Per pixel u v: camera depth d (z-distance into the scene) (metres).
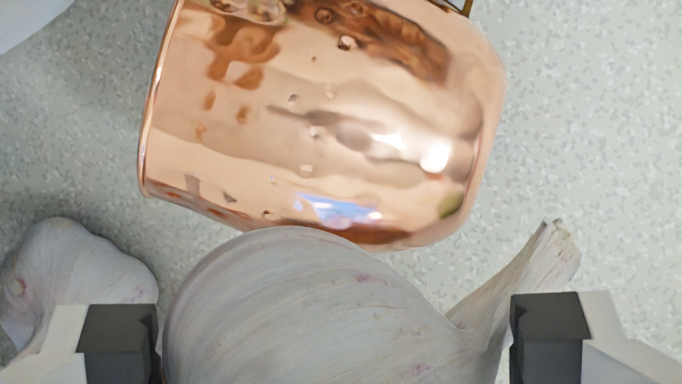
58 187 0.555
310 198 0.425
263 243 0.217
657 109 0.467
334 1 0.423
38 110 0.548
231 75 0.417
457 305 0.237
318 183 0.422
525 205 0.492
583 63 0.471
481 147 0.429
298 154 0.418
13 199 0.563
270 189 0.425
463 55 0.429
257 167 0.422
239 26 0.418
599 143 0.476
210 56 0.418
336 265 0.215
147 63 0.526
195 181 0.433
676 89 0.463
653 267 0.482
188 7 0.420
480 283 0.506
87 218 0.554
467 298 0.238
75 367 0.208
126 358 0.210
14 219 0.566
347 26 0.419
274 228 0.222
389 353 0.209
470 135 0.425
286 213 0.431
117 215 0.549
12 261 0.529
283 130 0.416
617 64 0.467
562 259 0.244
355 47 0.417
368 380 0.205
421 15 0.430
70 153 0.548
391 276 0.218
